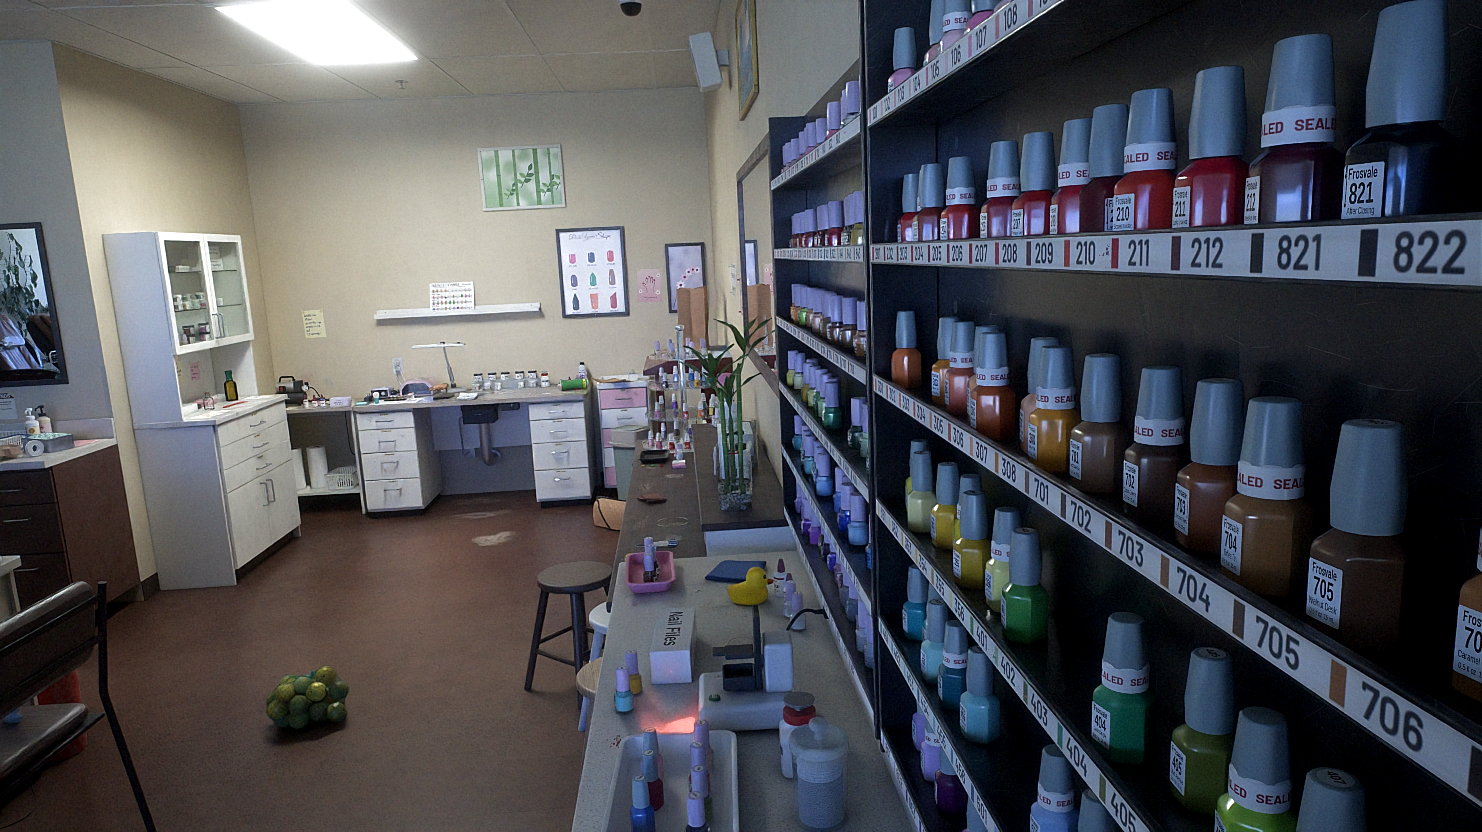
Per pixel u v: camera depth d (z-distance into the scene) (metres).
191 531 4.948
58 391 4.635
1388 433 0.306
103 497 4.559
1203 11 0.464
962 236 0.751
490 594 4.694
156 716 3.556
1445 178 0.288
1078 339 0.632
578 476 6.231
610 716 1.517
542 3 4.128
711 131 5.812
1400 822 0.364
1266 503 0.363
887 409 0.982
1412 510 0.349
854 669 1.196
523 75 5.715
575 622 3.458
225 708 3.595
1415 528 0.348
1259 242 0.319
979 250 0.612
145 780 3.106
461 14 4.247
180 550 4.962
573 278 6.563
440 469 6.690
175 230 5.359
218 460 4.910
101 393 4.651
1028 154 0.602
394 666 3.901
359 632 4.284
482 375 6.588
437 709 3.505
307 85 5.704
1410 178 0.290
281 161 6.309
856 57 1.330
